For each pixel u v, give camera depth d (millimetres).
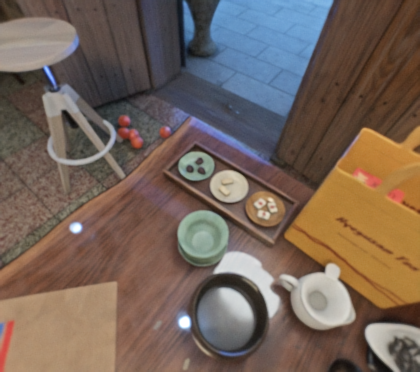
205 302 455
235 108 1904
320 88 1133
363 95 1022
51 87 1085
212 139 694
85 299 456
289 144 1475
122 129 1649
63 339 421
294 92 2056
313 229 451
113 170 1554
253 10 2914
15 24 984
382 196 312
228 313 446
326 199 381
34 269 484
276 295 472
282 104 1964
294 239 516
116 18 1490
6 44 900
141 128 1767
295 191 606
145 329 434
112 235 529
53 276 478
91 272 485
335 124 1188
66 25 994
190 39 2490
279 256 515
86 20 1418
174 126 1788
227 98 1968
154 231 537
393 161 379
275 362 413
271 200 573
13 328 427
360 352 425
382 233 349
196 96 1970
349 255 428
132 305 454
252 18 2796
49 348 413
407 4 777
